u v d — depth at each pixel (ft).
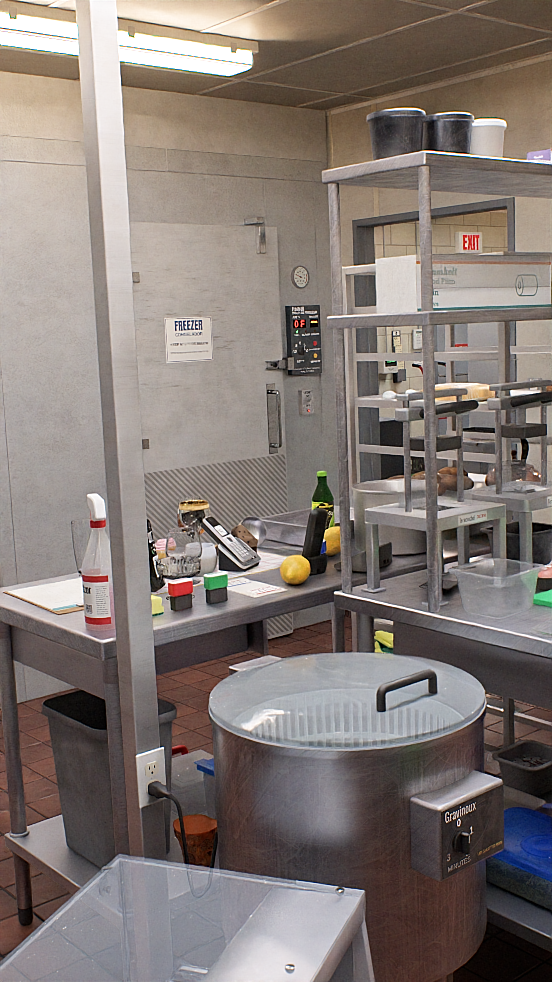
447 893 6.773
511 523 9.729
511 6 12.657
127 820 8.161
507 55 15.020
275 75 15.633
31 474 15.445
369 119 8.063
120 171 7.122
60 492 15.759
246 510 17.609
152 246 16.094
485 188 9.141
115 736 8.052
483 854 6.670
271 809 6.667
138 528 7.436
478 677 8.035
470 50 14.652
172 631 8.118
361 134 17.860
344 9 12.495
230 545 9.741
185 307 16.550
